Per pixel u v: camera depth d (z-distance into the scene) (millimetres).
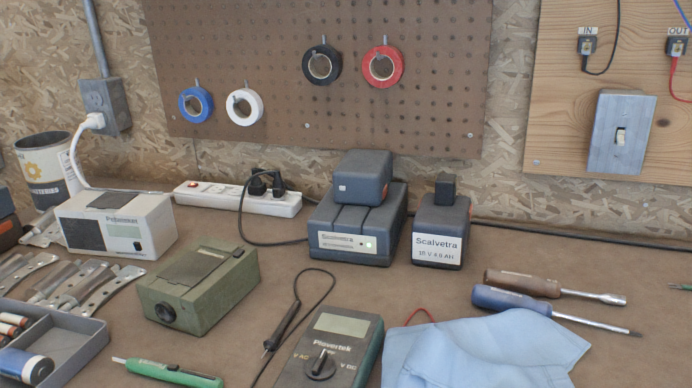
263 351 605
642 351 573
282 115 885
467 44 734
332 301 686
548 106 739
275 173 895
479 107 768
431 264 738
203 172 1032
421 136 819
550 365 544
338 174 767
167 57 910
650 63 672
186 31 874
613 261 736
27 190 1241
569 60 703
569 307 649
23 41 1037
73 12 964
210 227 891
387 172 806
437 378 505
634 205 780
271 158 963
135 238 784
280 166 964
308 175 952
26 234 870
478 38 725
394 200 797
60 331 652
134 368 574
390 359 554
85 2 919
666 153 714
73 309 679
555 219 832
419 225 718
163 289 629
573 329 612
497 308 636
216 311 648
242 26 836
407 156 869
